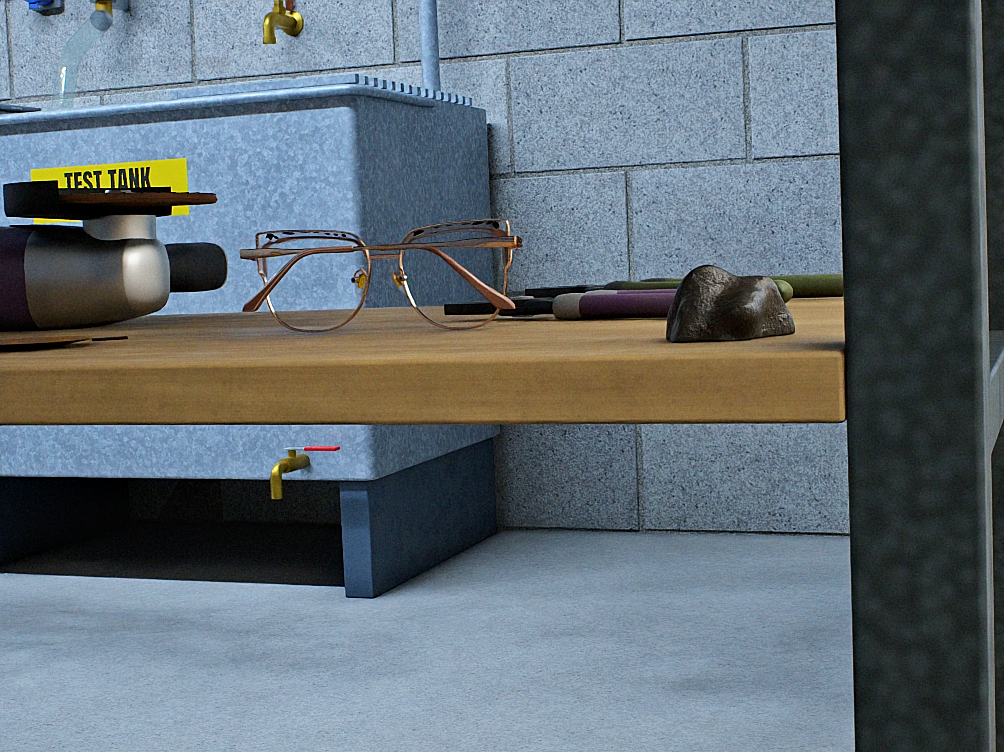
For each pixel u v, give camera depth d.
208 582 2.605
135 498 3.264
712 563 2.581
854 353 0.459
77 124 2.525
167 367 0.542
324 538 2.971
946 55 0.443
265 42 2.936
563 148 2.871
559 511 2.936
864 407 0.460
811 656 1.978
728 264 2.784
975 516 0.452
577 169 2.868
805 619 2.172
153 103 2.458
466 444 2.765
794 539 2.755
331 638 2.184
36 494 2.938
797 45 2.706
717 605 2.281
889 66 0.449
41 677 2.037
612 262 2.857
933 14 0.443
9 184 0.863
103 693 1.948
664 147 2.806
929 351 0.452
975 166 0.444
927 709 0.461
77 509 3.059
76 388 0.555
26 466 2.620
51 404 0.560
